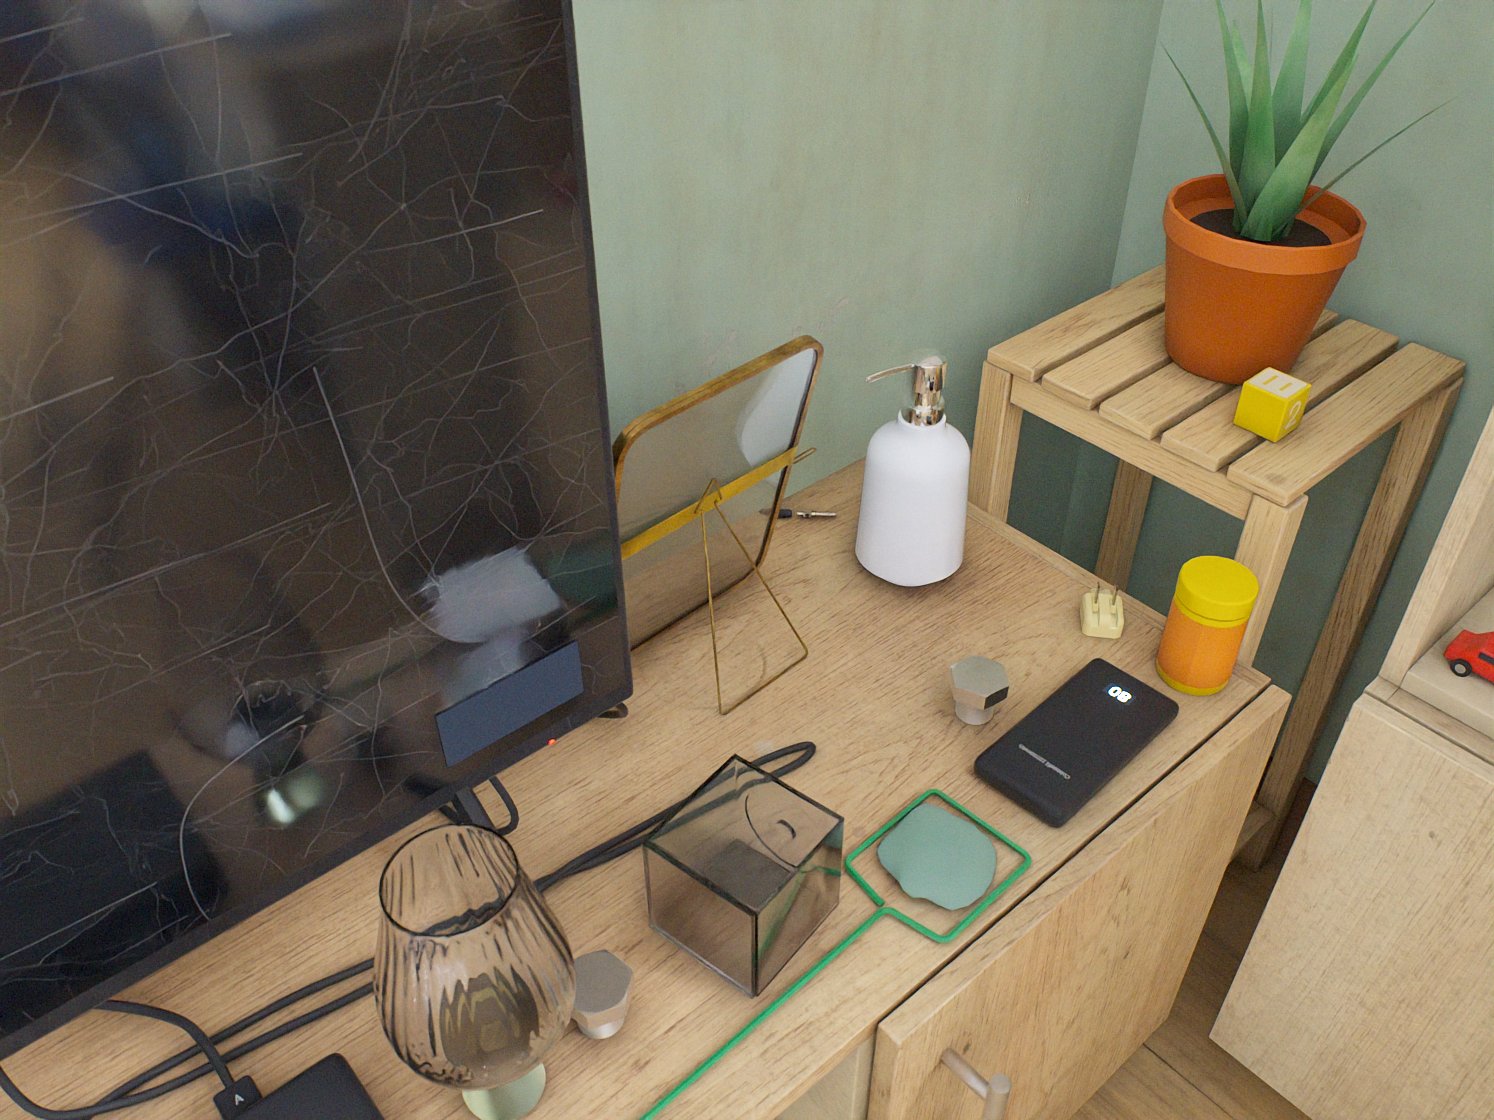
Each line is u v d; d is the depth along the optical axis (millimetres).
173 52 408
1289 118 862
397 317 514
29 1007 555
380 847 736
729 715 821
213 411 480
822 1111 732
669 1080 620
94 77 396
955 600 912
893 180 917
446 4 463
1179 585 802
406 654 608
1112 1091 1128
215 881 595
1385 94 929
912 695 835
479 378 558
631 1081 619
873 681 845
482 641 638
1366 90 818
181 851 572
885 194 919
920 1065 677
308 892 711
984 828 742
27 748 494
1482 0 851
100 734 514
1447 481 1019
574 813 756
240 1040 637
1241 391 860
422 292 517
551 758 792
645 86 731
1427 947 862
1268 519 831
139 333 446
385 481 550
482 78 488
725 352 886
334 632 571
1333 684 1138
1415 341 991
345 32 443
